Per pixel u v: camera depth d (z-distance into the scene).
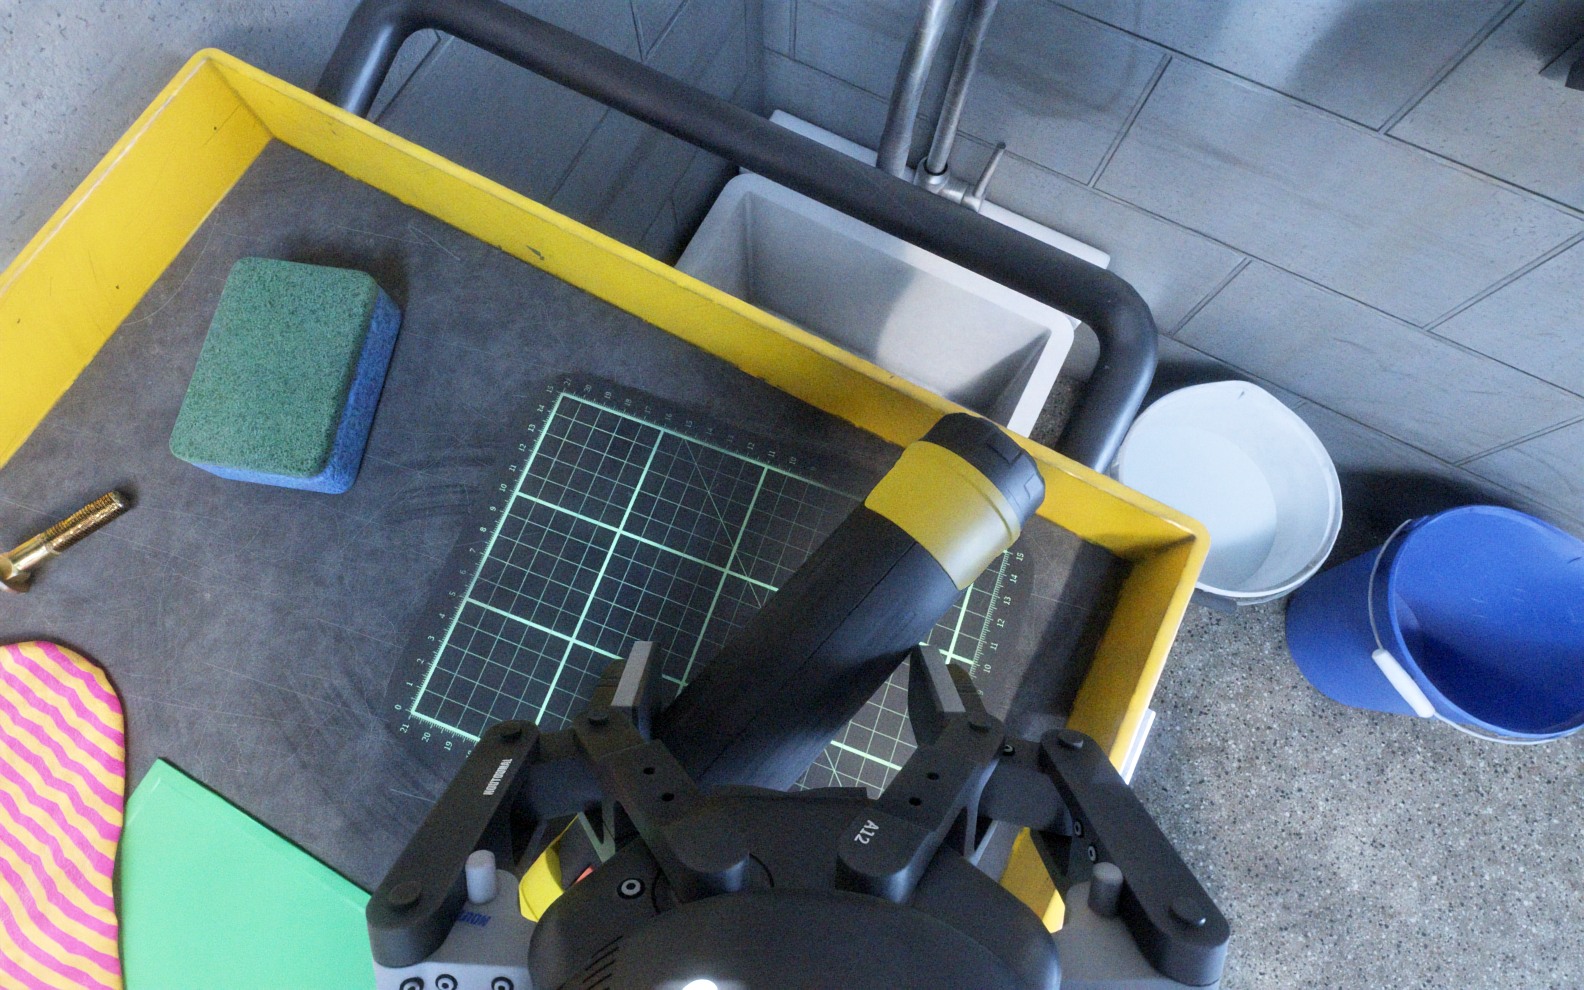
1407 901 1.108
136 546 0.352
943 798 0.145
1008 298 1.018
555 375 0.370
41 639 0.341
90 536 0.353
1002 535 0.217
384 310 0.361
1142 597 0.315
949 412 0.308
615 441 0.358
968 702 0.196
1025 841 0.307
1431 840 1.128
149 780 0.323
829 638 0.203
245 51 0.413
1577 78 0.597
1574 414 0.897
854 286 1.147
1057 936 0.130
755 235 1.160
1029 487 0.218
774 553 0.343
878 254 1.050
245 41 0.411
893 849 0.129
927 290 1.066
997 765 0.172
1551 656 1.015
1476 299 0.832
